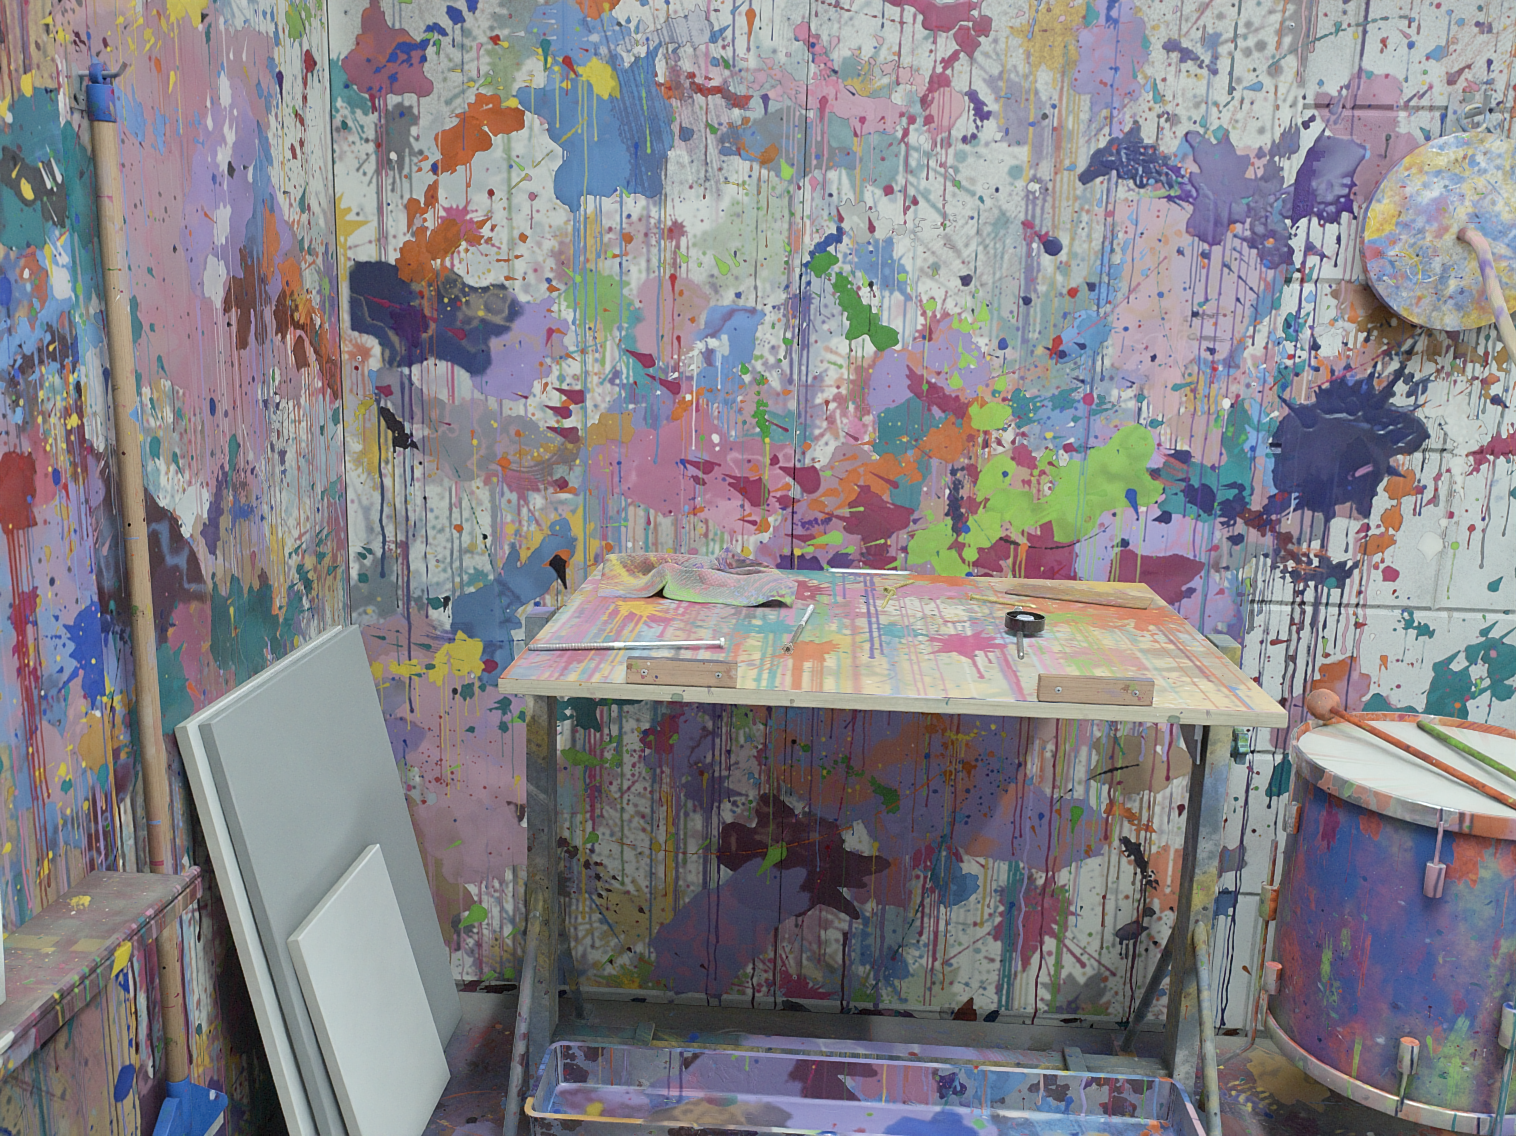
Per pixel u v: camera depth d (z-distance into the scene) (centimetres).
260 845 164.4
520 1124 192.1
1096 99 190.6
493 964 225.7
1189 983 172.7
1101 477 201.8
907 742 212.6
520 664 144.8
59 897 126.4
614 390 203.8
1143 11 187.7
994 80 190.9
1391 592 203.2
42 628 122.6
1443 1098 162.8
